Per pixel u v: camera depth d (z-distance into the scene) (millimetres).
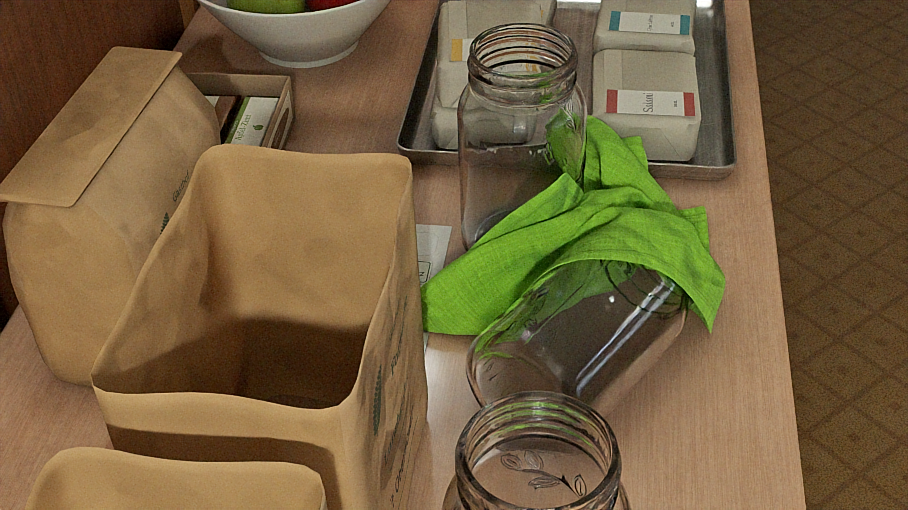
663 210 916
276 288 760
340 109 1091
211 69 1151
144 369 612
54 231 728
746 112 1068
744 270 905
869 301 2004
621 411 799
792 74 2554
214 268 713
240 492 517
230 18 1066
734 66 1128
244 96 1071
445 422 796
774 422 788
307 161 682
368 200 699
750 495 742
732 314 868
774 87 2517
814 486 1710
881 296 2012
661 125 982
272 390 819
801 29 2699
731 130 1015
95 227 727
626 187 874
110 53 841
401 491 709
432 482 757
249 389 807
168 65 826
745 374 822
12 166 918
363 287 745
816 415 1813
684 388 813
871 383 1861
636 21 1102
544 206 857
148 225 760
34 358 853
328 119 1079
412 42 1179
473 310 850
